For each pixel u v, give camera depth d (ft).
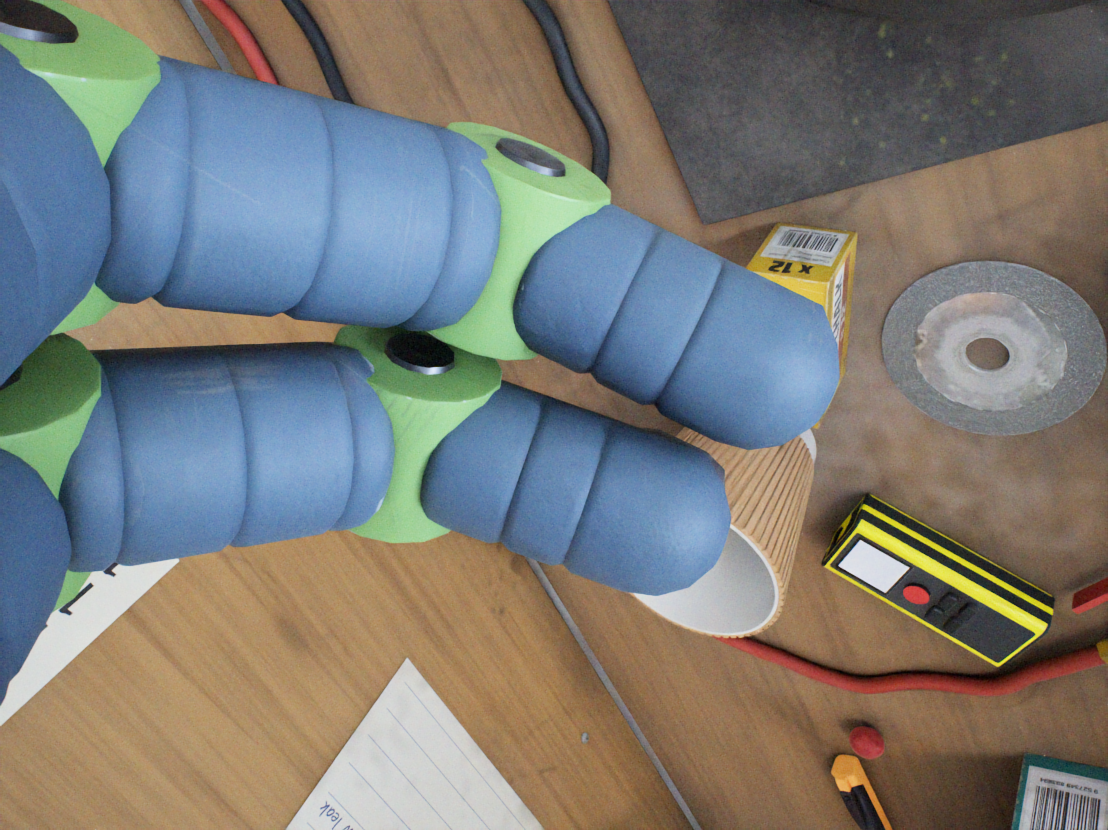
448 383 0.241
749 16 1.300
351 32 1.680
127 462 0.195
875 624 1.963
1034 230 1.304
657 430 0.272
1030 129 1.212
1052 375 1.418
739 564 1.731
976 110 1.230
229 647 1.796
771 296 0.234
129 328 1.701
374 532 0.251
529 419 0.242
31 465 0.180
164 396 0.201
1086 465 1.491
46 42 0.166
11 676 0.171
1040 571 1.665
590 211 0.234
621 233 0.233
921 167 1.312
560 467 0.237
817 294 1.349
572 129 1.576
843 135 1.338
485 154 0.228
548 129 1.600
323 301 0.210
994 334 1.419
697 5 1.326
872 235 1.428
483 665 2.313
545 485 0.237
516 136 0.259
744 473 1.528
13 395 0.183
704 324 0.229
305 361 0.226
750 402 0.231
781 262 1.390
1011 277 1.356
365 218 0.201
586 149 1.587
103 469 0.191
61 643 1.560
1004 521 1.637
